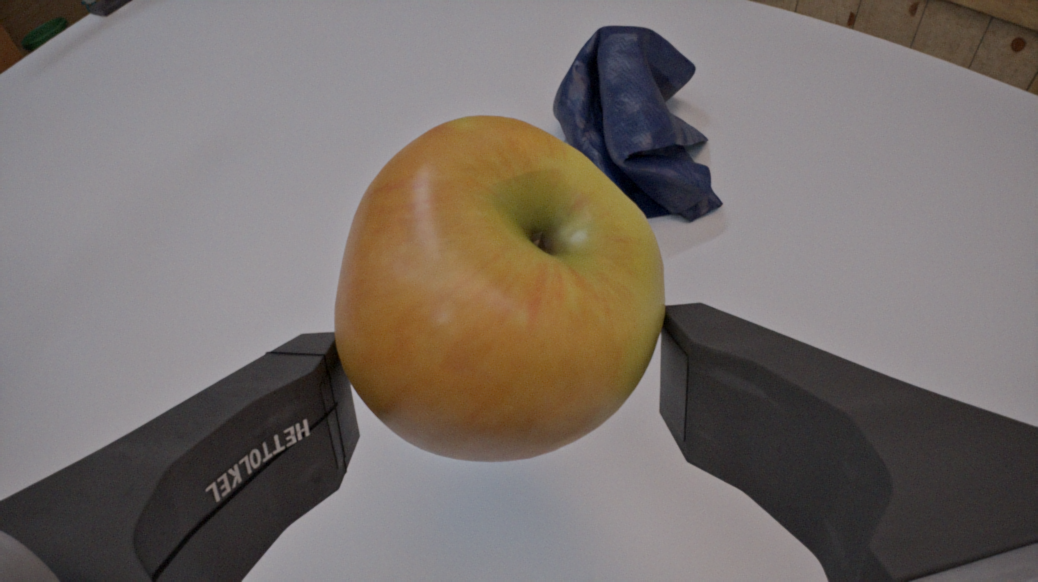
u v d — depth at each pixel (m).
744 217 0.335
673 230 0.333
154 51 0.573
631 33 0.330
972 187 0.336
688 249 0.323
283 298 0.327
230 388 0.090
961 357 0.261
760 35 0.466
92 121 0.494
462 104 0.431
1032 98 0.396
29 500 0.058
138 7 0.682
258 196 0.388
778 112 0.396
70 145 0.473
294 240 0.356
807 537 0.078
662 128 0.302
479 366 0.083
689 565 0.220
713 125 0.391
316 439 0.097
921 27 0.729
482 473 0.254
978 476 0.051
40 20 2.245
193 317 0.325
